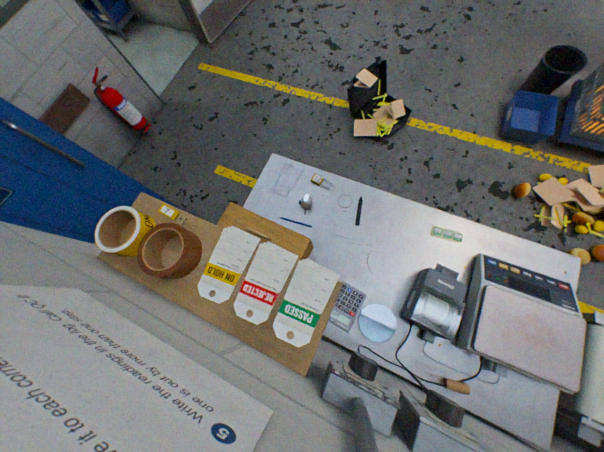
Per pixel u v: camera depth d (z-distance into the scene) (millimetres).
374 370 372
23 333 192
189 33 2720
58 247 463
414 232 892
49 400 147
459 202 1761
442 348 769
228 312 443
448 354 762
